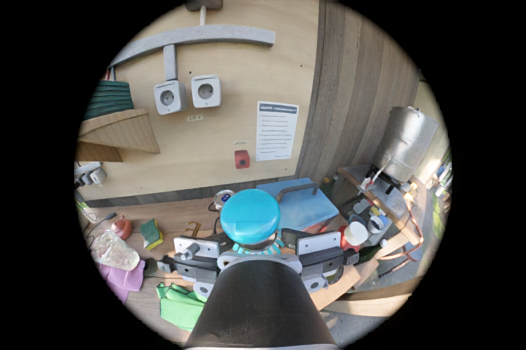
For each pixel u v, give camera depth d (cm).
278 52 20.4
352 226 17.6
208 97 21.5
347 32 17.3
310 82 27.7
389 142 34.3
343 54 24.1
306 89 29.0
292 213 24.4
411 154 25.1
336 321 35.1
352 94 36.5
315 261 6.6
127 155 22.4
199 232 30.6
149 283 13.7
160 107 17.3
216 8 8.6
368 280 55.5
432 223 74.5
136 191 30.6
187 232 29.8
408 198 29.4
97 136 6.4
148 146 21.2
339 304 23.8
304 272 5.8
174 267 5.8
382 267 60.6
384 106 44.7
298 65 23.6
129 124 13.6
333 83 32.1
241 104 27.7
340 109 40.2
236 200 10.7
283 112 32.3
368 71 29.1
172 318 8.7
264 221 8.9
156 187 33.4
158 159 28.2
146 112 18.3
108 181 22.3
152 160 27.5
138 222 27.3
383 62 25.1
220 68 20.1
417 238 17.2
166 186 34.8
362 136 55.3
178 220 32.7
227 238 11.8
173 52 12.5
